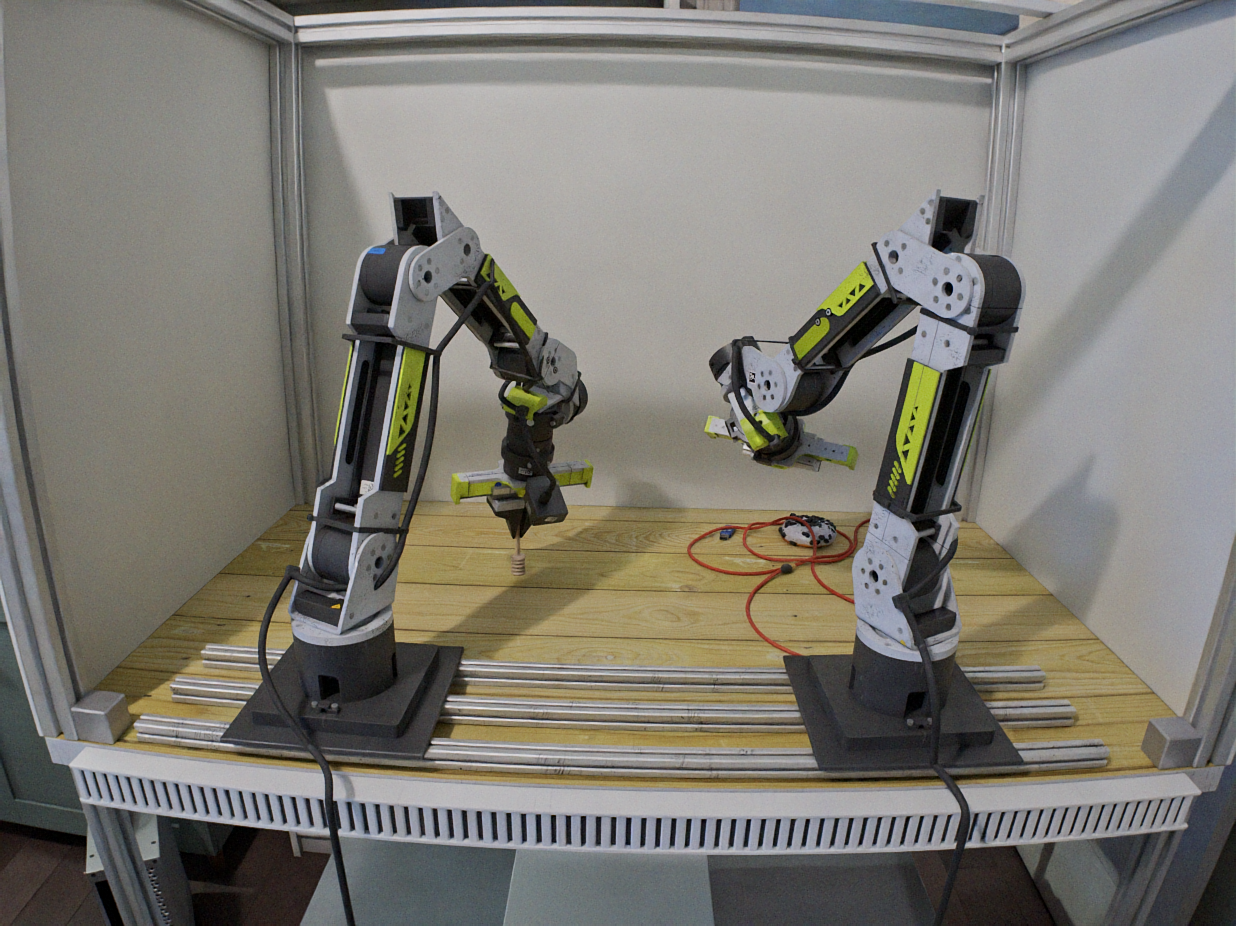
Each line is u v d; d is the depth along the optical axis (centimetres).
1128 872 73.9
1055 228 103.0
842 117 115.1
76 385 72.8
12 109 59.4
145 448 85.9
